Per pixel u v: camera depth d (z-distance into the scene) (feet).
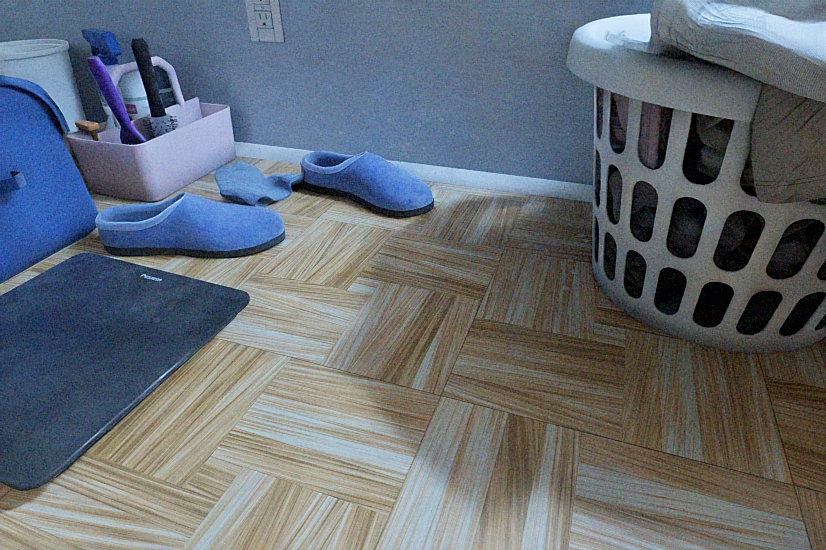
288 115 3.360
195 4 3.178
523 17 2.603
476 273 2.300
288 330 1.979
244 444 1.534
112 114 2.863
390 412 1.632
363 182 2.809
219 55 3.305
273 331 1.975
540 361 1.821
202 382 1.751
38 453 1.417
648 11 2.412
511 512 1.344
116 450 1.519
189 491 1.404
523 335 1.940
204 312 1.948
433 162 3.182
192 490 1.407
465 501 1.372
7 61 3.154
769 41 1.109
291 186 3.127
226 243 2.386
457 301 2.125
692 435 1.544
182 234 2.379
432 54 2.850
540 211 2.811
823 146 1.194
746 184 1.518
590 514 1.337
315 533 1.302
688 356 1.834
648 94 1.438
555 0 2.517
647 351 1.859
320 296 2.165
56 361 1.728
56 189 2.409
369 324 2.005
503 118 2.898
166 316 1.930
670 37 1.303
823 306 1.693
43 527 1.320
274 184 3.049
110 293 2.059
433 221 2.724
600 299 2.127
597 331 1.956
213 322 1.897
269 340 1.931
